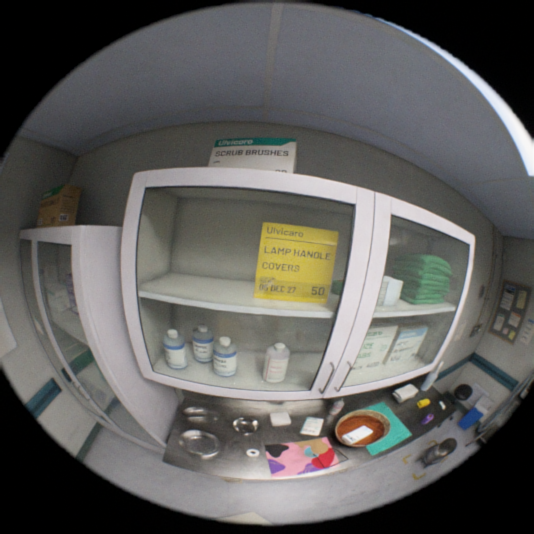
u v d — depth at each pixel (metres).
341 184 0.396
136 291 0.406
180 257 0.406
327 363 0.461
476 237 0.809
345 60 0.166
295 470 0.308
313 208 0.408
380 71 0.163
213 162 0.478
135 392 0.422
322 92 0.381
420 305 0.466
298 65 0.241
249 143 0.459
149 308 0.418
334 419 0.726
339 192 0.398
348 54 0.129
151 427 0.398
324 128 0.651
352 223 0.414
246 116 0.608
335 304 0.442
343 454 0.393
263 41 0.116
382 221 0.414
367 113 0.443
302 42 0.112
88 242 0.301
